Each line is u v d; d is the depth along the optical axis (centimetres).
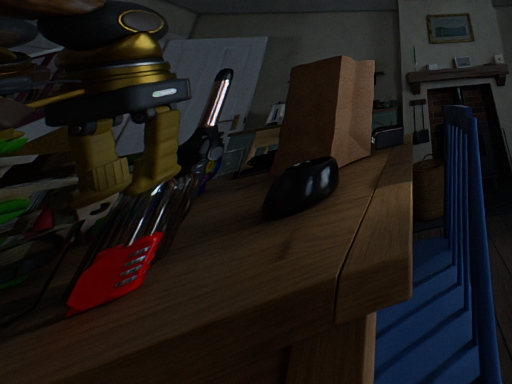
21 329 27.4
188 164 43.5
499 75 243.8
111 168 30.1
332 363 24.3
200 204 54.6
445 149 83.3
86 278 27.9
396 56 284.4
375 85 266.0
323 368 24.2
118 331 23.5
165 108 30.0
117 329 23.8
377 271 23.8
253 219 39.9
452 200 73.5
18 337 26.3
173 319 23.1
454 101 250.5
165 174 29.5
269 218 38.9
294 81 76.5
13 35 46.6
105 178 29.6
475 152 51.3
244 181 67.4
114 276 28.5
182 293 26.2
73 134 29.2
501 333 95.2
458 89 252.6
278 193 38.8
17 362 23.3
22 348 24.8
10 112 22.8
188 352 21.3
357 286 23.3
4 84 47.5
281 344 21.8
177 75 234.8
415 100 230.7
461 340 46.8
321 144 62.9
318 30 285.7
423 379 42.4
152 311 24.8
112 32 28.6
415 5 281.3
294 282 23.7
